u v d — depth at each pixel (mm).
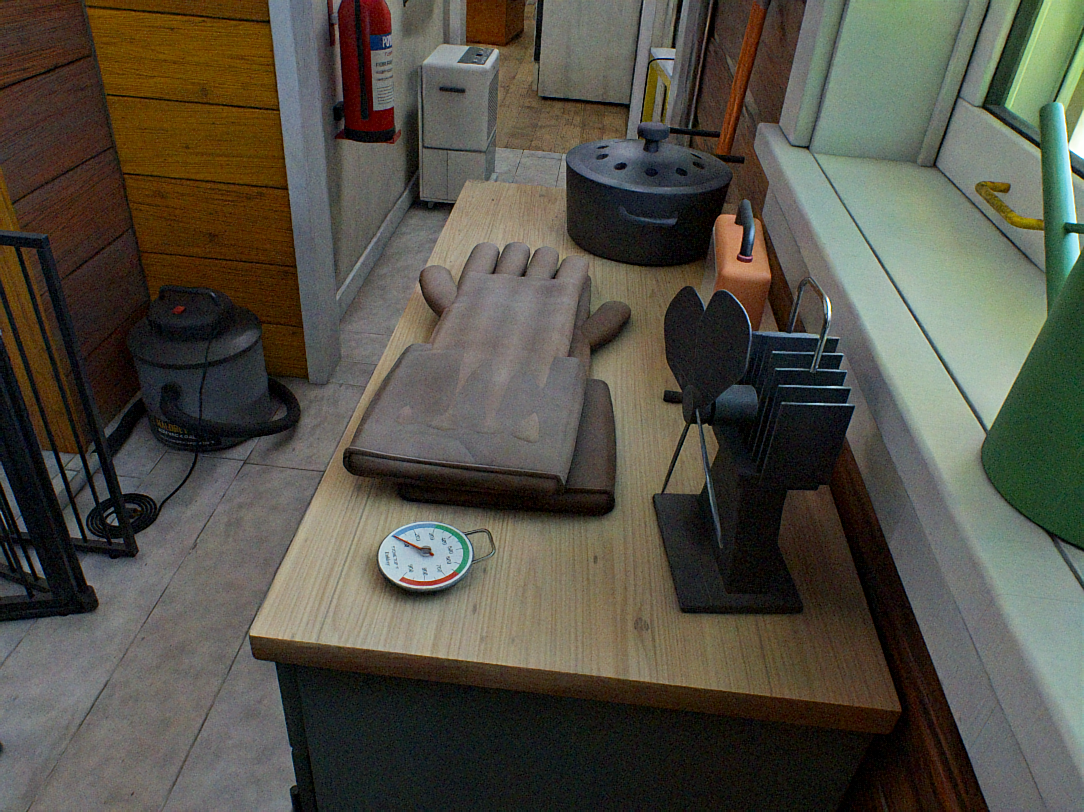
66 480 1619
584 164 961
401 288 2842
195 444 2012
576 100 5134
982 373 466
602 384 704
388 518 579
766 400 475
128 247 2105
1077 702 282
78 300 1917
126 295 2119
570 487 583
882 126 786
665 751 539
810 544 584
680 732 526
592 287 906
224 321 1946
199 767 1357
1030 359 363
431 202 3442
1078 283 332
